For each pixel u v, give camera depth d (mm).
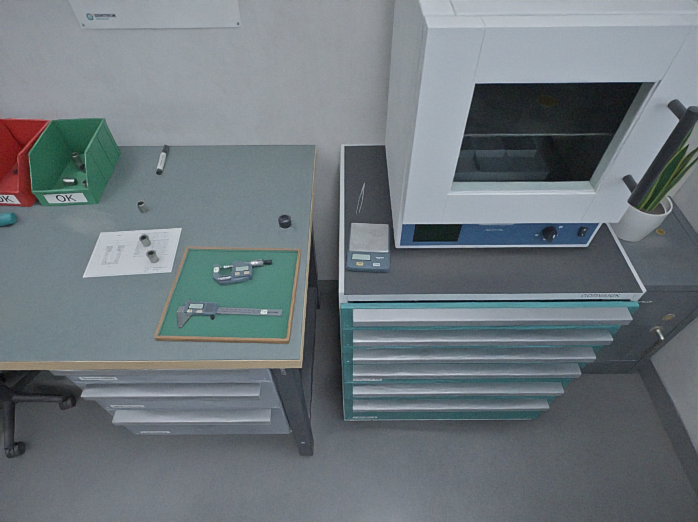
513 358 1161
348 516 1458
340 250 1098
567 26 636
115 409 1214
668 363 1624
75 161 1319
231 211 1192
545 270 1048
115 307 992
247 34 1147
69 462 1574
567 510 1464
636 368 1736
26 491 1514
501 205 910
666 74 692
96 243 1117
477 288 1015
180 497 1498
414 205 909
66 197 1189
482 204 908
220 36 1151
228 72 1226
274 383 1100
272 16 1113
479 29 638
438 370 1245
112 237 1131
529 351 1174
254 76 1236
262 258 1076
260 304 988
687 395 1533
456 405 1443
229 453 1590
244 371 951
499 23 643
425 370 1245
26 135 1309
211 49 1177
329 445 1605
